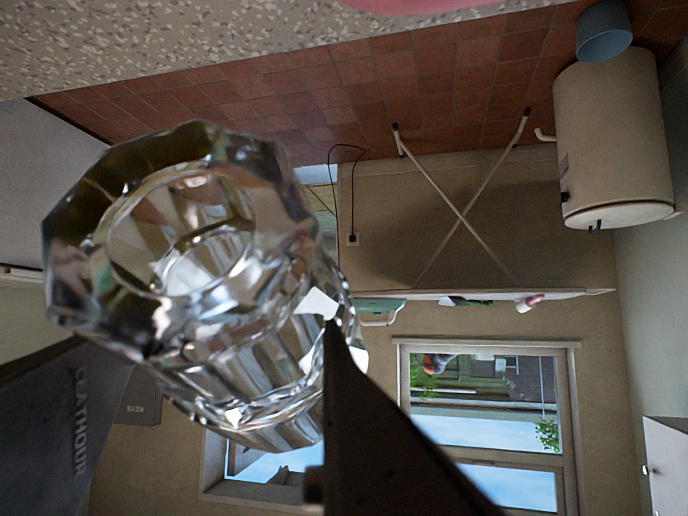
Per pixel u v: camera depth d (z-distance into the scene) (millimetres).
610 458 1906
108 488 2558
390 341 2259
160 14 164
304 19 166
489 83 1681
